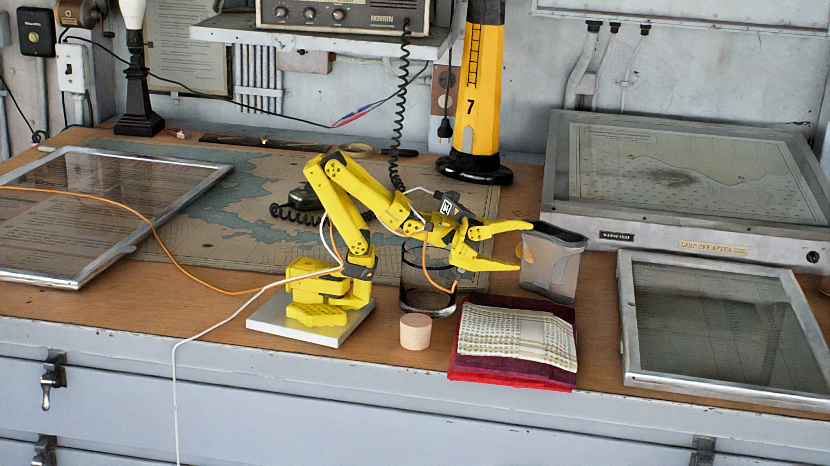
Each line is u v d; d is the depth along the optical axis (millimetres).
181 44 2260
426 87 2212
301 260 1343
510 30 2133
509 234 1724
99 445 1424
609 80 2140
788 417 1187
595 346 1333
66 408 1397
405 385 1257
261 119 2305
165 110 2335
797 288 1519
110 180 1851
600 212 1645
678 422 1214
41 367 1376
